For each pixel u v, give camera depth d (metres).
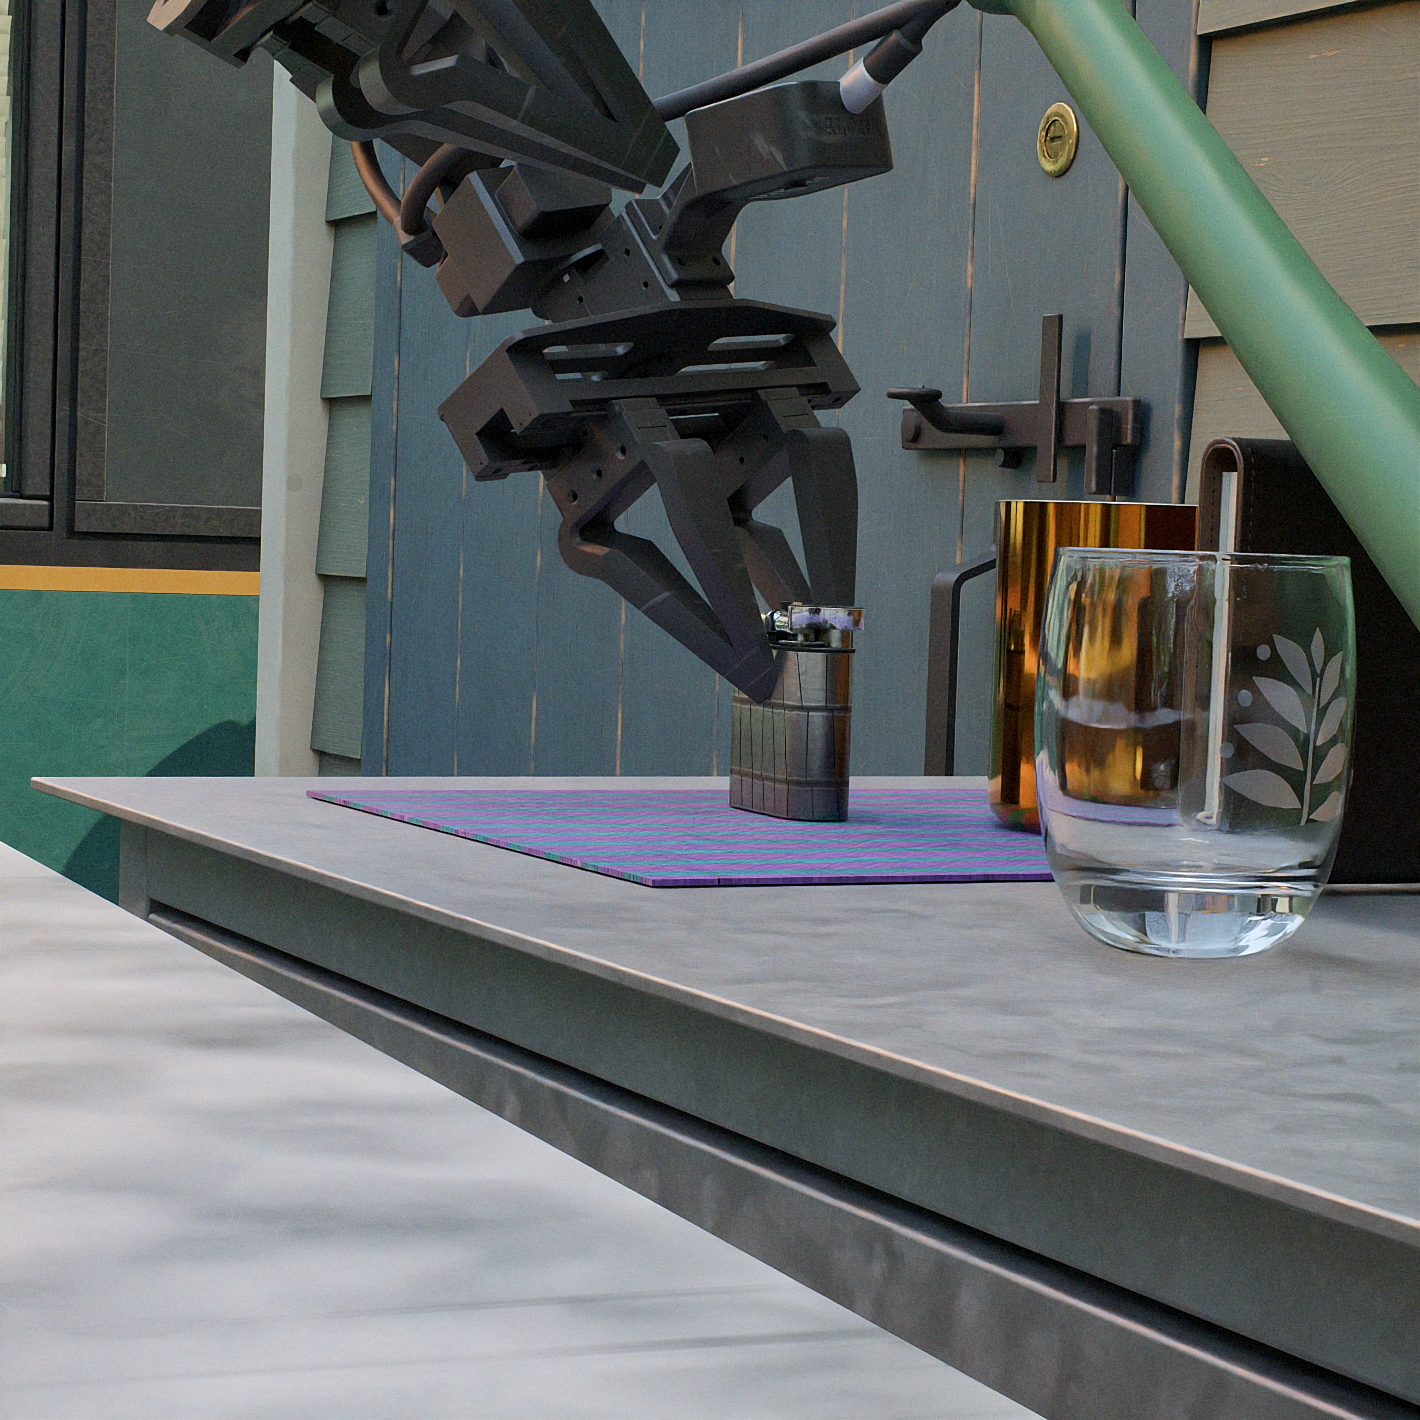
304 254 2.235
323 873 0.796
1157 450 1.326
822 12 1.590
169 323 3.381
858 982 0.627
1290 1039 0.573
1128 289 1.346
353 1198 0.246
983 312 1.451
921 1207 0.606
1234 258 0.787
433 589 2.051
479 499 1.983
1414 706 0.820
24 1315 0.206
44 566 3.342
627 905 0.744
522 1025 0.748
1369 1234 0.428
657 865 0.815
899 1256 0.590
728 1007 0.597
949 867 0.835
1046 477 1.376
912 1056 0.539
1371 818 0.818
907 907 0.760
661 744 1.748
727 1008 0.597
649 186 1.768
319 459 2.248
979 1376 0.565
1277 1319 0.488
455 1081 0.785
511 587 1.937
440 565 2.040
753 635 0.962
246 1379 0.193
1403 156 1.192
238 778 1.072
